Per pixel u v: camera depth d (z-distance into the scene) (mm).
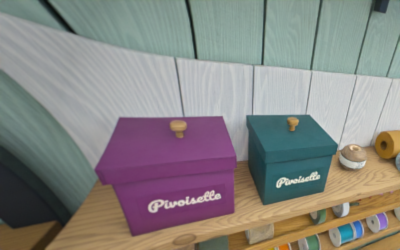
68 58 412
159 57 441
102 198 468
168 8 430
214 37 480
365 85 721
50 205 505
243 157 649
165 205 404
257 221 496
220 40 488
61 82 423
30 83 419
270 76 561
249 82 545
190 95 499
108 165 337
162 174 368
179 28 447
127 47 436
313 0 534
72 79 424
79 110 445
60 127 468
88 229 420
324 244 1020
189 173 390
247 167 631
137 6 418
